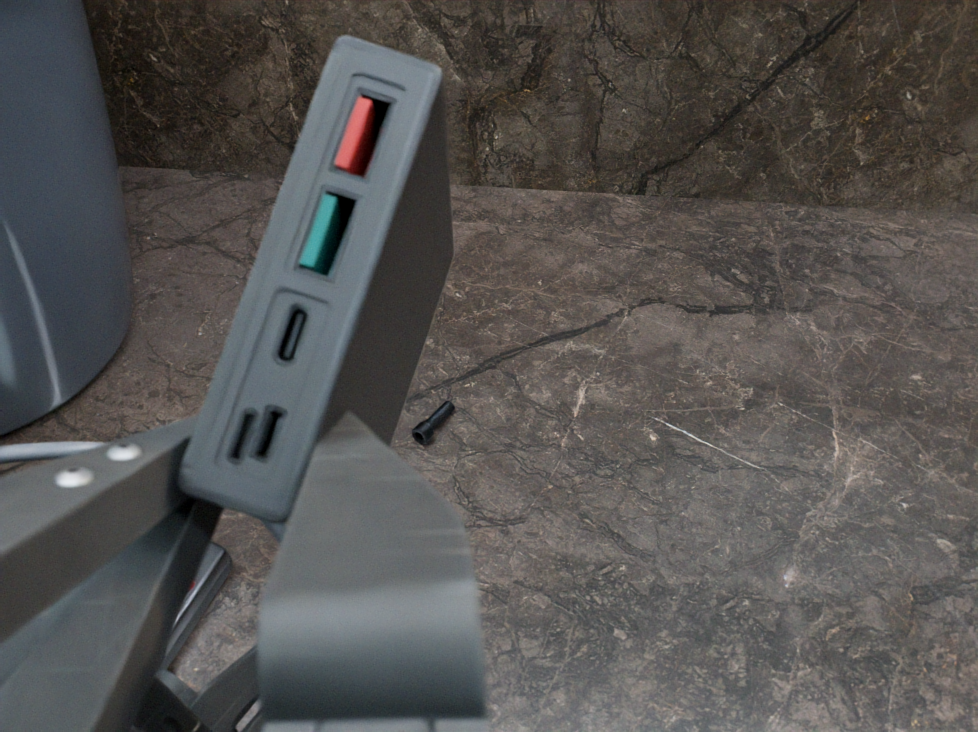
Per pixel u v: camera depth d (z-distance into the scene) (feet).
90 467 0.353
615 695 1.326
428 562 0.256
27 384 1.563
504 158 2.195
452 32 1.948
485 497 1.579
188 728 0.800
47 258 1.429
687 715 1.306
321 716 0.229
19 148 1.279
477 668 0.228
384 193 0.397
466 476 1.612
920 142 2.064
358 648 0.228
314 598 0.237
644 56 1.955
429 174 0.467
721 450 1.662
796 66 1.944
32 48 1.242
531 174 2.226
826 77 1.958
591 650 1.376
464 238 2.112
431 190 0.496
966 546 1.519
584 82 2.016
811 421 1.716
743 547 1.512
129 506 0.350
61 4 1.303
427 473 1.615
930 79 1.941
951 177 2.131
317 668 0.227
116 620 0.367
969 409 1.743
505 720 1.297
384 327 0.485
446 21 1.929
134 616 0.368
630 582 1.462
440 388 1.766
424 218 0.505
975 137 2.043
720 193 2.223
